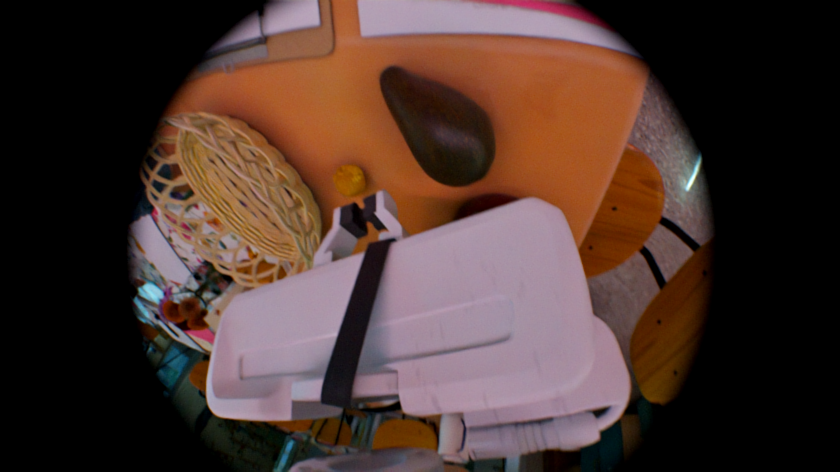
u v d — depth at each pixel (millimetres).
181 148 266
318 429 2198
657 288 1217
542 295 84
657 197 501
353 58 204
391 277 112
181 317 388
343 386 83
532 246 93
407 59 198
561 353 74
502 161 240
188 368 4069
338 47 200
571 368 72
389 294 108
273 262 428
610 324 1476
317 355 113
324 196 312
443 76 202
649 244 1065
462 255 102
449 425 690
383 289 111
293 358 117
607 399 74
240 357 130
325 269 131
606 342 81
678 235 503
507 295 89
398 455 108
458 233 107
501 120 216
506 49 180
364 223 170
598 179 230
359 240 351
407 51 194
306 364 113
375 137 250
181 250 480
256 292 146
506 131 221
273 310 133
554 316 80
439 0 164
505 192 261
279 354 122
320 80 221
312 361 112
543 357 76
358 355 88
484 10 163
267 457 6348
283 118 253
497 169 247
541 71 184
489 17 165
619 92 178
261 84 232
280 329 125
